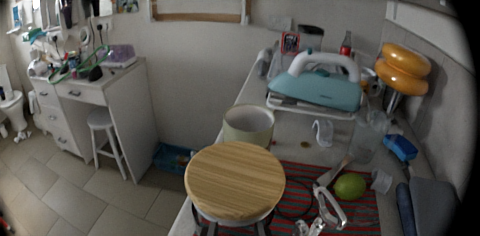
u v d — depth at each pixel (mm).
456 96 344
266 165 232
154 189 1472
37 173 1426
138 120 1434
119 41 1375
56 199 1257
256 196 199
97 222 1178
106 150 1772
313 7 966
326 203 388
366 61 879
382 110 685
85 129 1563
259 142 396
